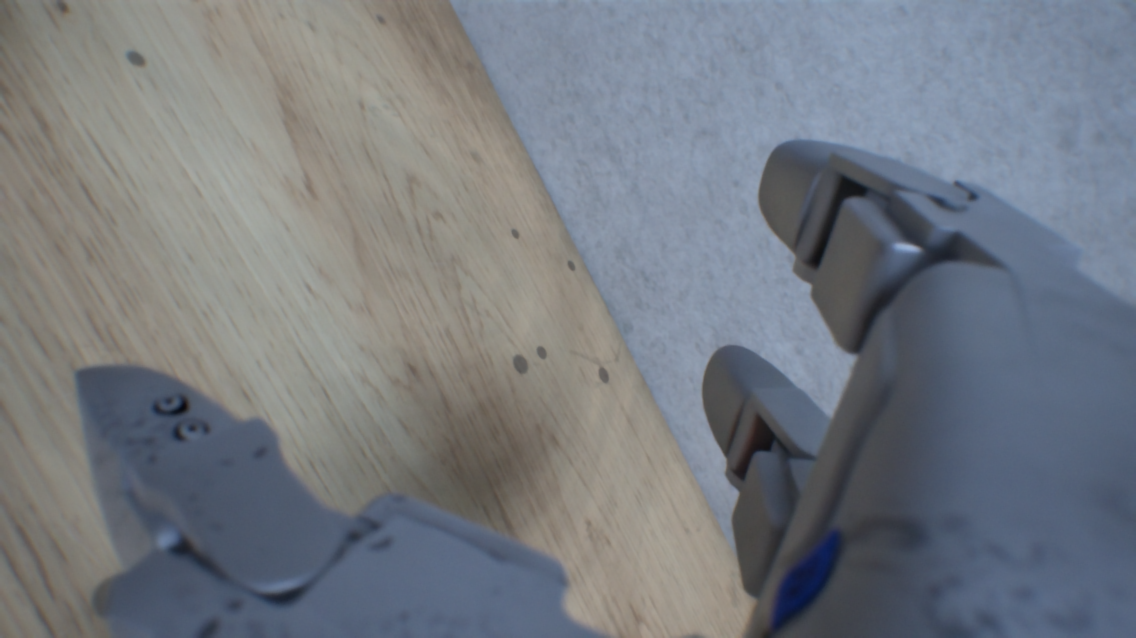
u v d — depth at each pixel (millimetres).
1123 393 57
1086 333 65
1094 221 348
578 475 415
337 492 295
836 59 384
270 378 291
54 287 244
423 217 395
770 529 129
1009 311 67
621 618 399
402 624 61
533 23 471
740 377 172
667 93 438
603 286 507
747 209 435
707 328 474
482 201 440
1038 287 72
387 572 65
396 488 318
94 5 293
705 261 460
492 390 386
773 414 154
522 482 378
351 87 389
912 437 57
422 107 429
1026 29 338
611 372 479
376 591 63
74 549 222
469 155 447
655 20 428
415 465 330
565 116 480
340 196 355
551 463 401
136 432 78
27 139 255
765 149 418
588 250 504
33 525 217
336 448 302
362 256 351
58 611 214
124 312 258
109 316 254
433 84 445
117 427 78
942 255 101
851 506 59
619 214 482
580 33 456
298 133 349
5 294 233
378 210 371
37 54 269
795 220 144
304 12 383
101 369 91
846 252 114
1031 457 51
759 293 447
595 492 421
